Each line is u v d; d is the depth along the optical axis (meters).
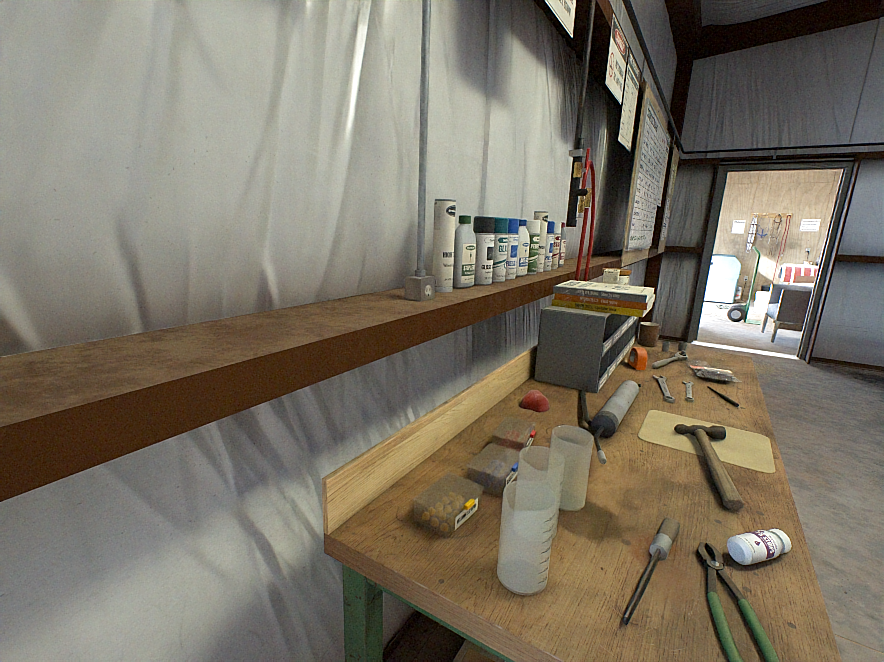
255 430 0.829
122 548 0.651
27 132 0.491
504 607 0.584
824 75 4.540
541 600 0.597
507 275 1.471
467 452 0.978
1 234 0.494
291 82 0.773
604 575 0.644
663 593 0.616
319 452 0.987
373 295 1.063
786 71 4.695
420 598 0.621
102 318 0.608
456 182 1.297
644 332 1.917
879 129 4.417
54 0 0.490
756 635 0.546
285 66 0.758
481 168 1.427
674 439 1.069
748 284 9.564
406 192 1.103
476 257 1.307
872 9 4.146
